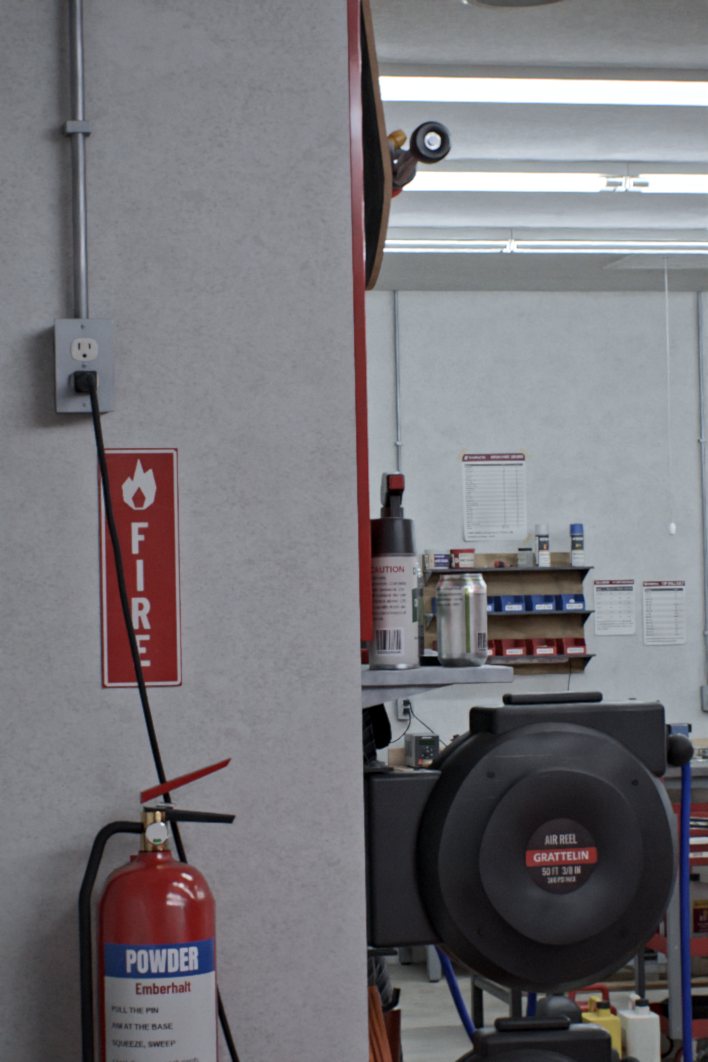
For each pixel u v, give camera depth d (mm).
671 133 8237
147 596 3365
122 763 3356
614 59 7083
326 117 3430
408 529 3490
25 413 3346
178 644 3371
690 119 8001
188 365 3387
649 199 9601
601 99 7258
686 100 7303
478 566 12299
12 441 3342
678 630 12482
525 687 12339
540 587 12352
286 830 3394
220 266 3398
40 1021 3328
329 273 3425
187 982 3199
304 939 3394
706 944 9208
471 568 12100
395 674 3442
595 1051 3590
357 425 3431
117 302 3372
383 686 3452
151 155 3385
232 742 3384
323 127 3429
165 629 3369
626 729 3694
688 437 12524
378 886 3609
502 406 12357
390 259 11137
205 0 3404
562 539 12393
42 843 3335
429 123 3725
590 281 12062
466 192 9346
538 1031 3597
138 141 3383
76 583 3352
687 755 3754
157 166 3386
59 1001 3333
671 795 12459
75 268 3335
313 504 3412
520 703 3690
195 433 3386
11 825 3328
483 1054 3575
